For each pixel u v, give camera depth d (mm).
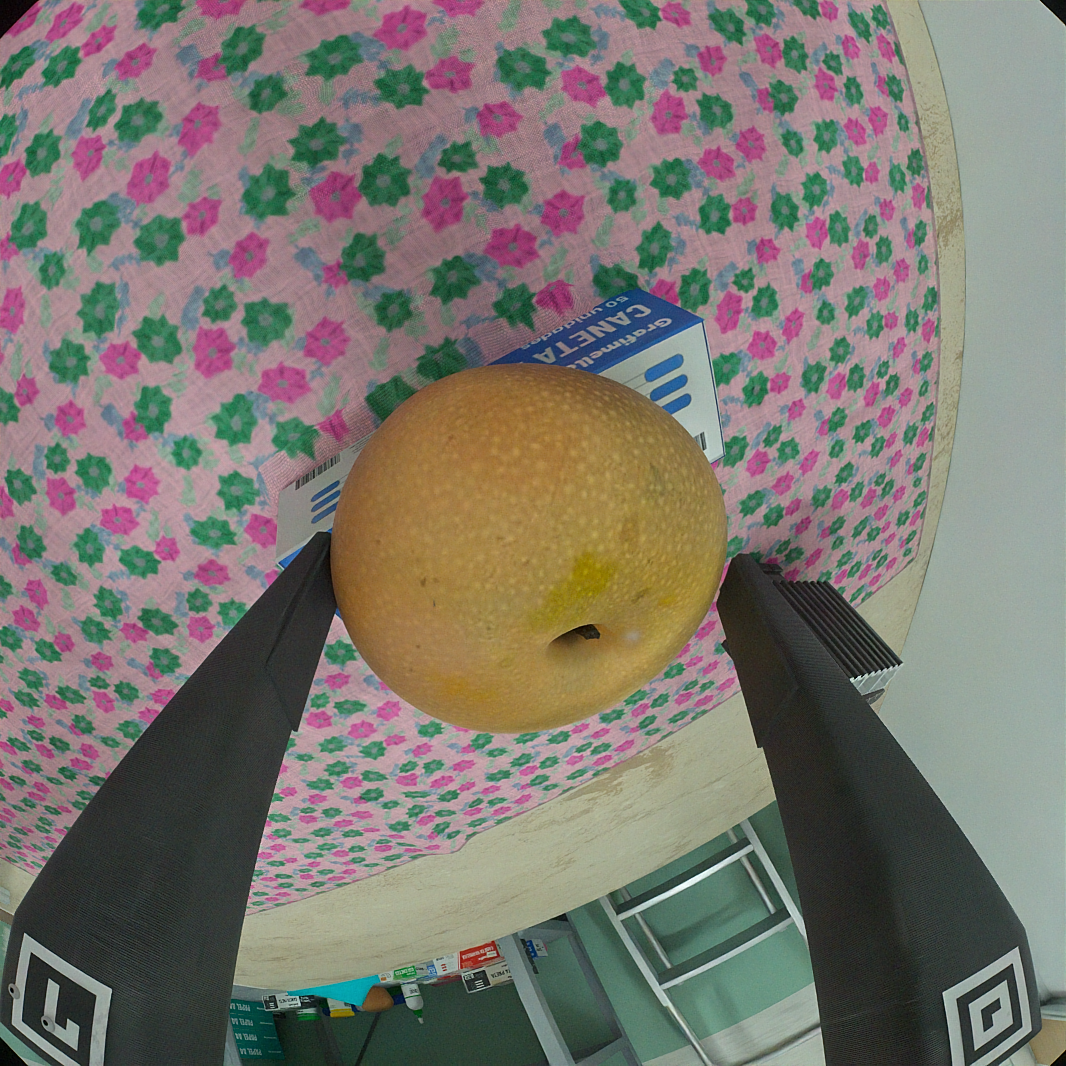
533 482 89
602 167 161
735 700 450
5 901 280
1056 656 300
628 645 115
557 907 742
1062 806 308
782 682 93
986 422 302
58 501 155
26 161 78
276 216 136
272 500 189
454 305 177
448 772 354
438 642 96
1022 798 386
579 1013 979
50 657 188
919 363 279
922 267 233
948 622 463
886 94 159
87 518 165
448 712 112
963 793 529
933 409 313
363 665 265
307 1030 1077
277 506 190
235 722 73
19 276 102
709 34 133
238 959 558
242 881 65
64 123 78
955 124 173
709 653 377
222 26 85
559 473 90
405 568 91
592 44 129
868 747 75
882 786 68
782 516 313
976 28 99
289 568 106
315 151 128
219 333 151
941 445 346
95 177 99
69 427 143
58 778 233
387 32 109
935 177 198
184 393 158
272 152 123
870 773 70
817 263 213
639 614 109
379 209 148
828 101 160
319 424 182
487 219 162
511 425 91
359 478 97
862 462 314
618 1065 841
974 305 256
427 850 420
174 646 215
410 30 111
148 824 53
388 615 95
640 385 166
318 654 109
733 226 190
